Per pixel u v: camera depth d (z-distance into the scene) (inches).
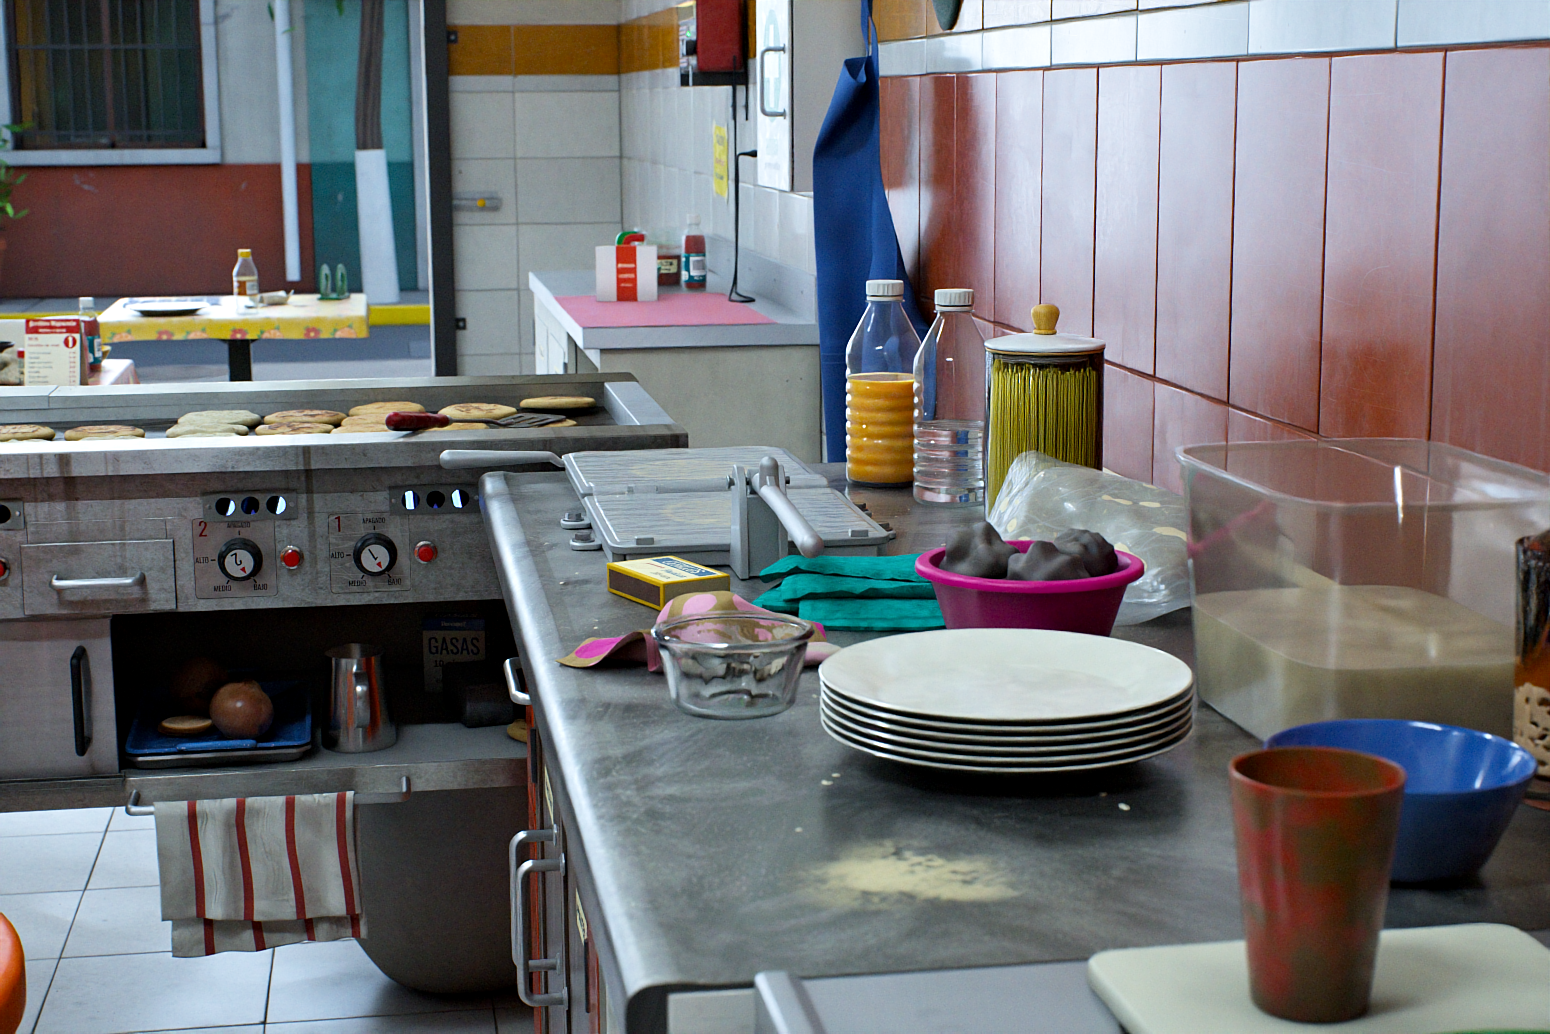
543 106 286.94
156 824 104.57
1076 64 101.04
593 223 290.42
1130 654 59.43
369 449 102.78
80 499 102.67
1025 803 53.35
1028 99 108.53
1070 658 60.14
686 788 54.70
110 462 101.06
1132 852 49.83
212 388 123.10
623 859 49.34
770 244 181.39
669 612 68.34
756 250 188.16
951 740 53.55
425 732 114.25
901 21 133.85
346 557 105.00
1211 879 48.07
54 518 102.63
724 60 187.47
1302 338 77.26
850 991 42.16
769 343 160.65
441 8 280.01
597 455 100.49
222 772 107.77
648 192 261.36
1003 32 112.37
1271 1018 39.57
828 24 143.02
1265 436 80.78
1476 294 64.91
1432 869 46.91
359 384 124.41
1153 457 92.87
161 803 104.77
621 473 95.74
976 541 67.18
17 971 60.23
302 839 105.85
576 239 290.41
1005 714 55.45
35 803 106.46
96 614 103.65
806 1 142.56
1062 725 53.77
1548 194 60.72
